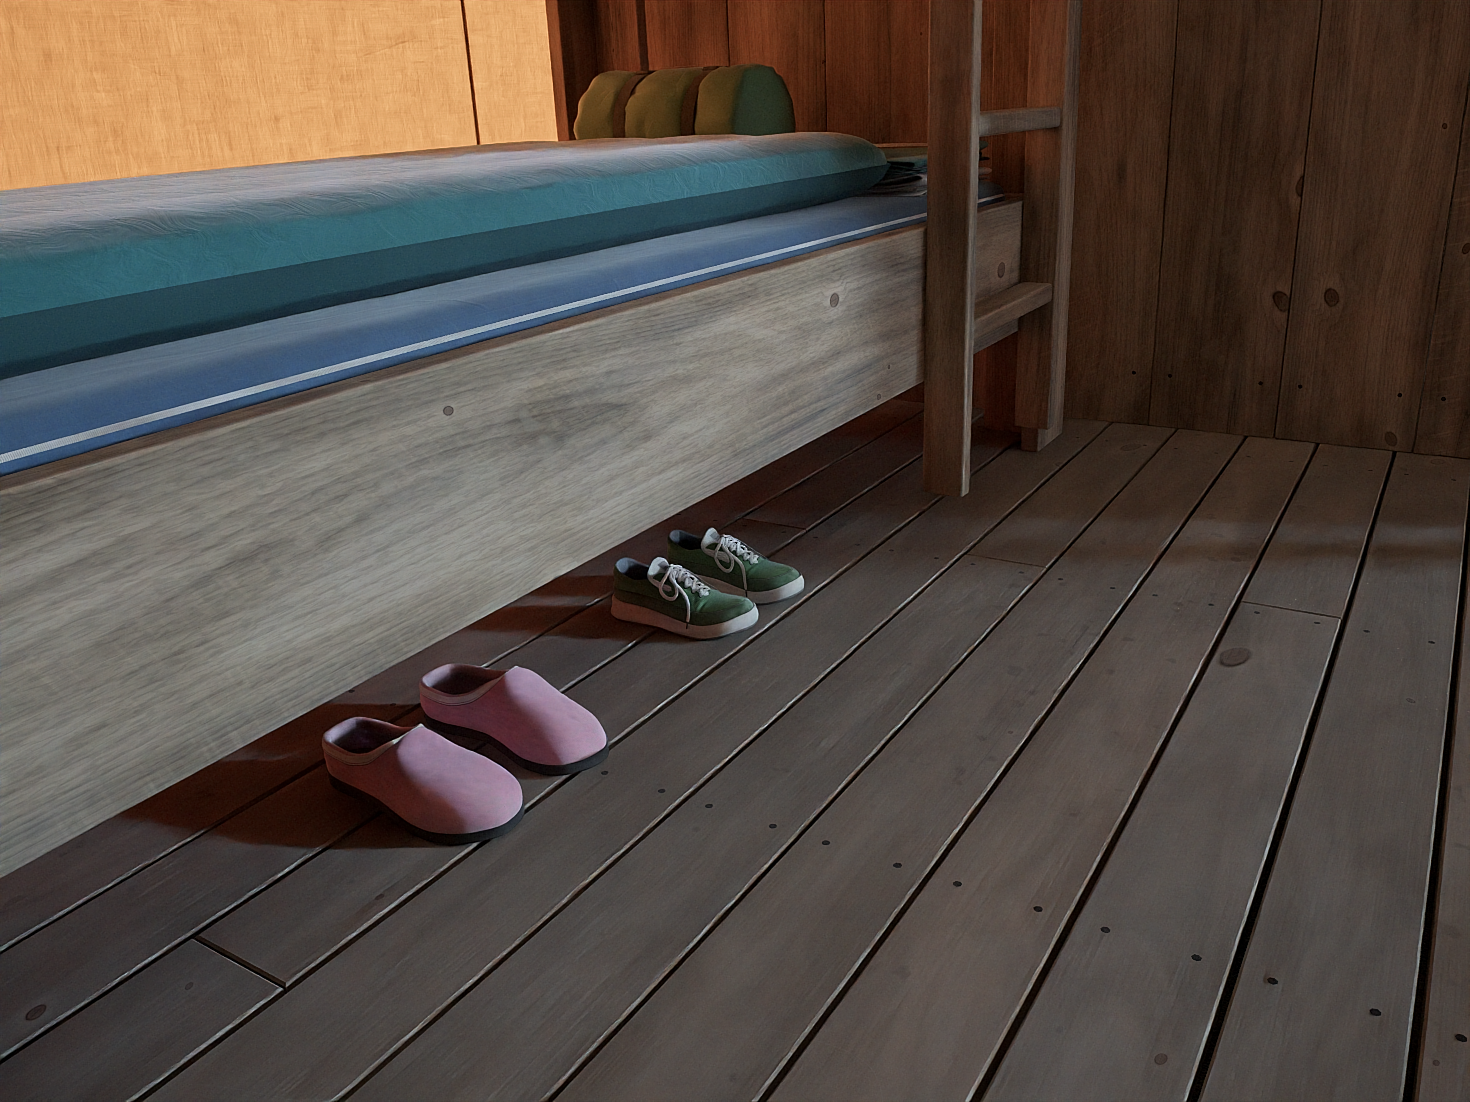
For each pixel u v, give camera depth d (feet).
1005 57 5.899
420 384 2.579
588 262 3.524
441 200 2.958
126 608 2.067
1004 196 5.899
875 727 3.589
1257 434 6.256
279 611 2.351
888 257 4.493
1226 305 6.125
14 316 2.082
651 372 3.305
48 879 3.031
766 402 3.875
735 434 3.740
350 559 2.488
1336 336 5.891
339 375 2.573
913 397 7.271
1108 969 2.556
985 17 6.289
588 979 2.607
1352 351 5.874
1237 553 4.754
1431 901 2.803
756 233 4.094
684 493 3.543
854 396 4.427
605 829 3.150
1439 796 3.210
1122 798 3.171
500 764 3.487
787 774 3.364
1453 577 4.428
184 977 2.660
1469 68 5.223
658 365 3.328
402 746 3.202
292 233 2.579
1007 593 4.486
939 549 4.946
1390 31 5.335
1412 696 3.601
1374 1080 2.226
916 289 4.762
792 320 3.938
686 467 3.531
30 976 2.679
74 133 4.869
